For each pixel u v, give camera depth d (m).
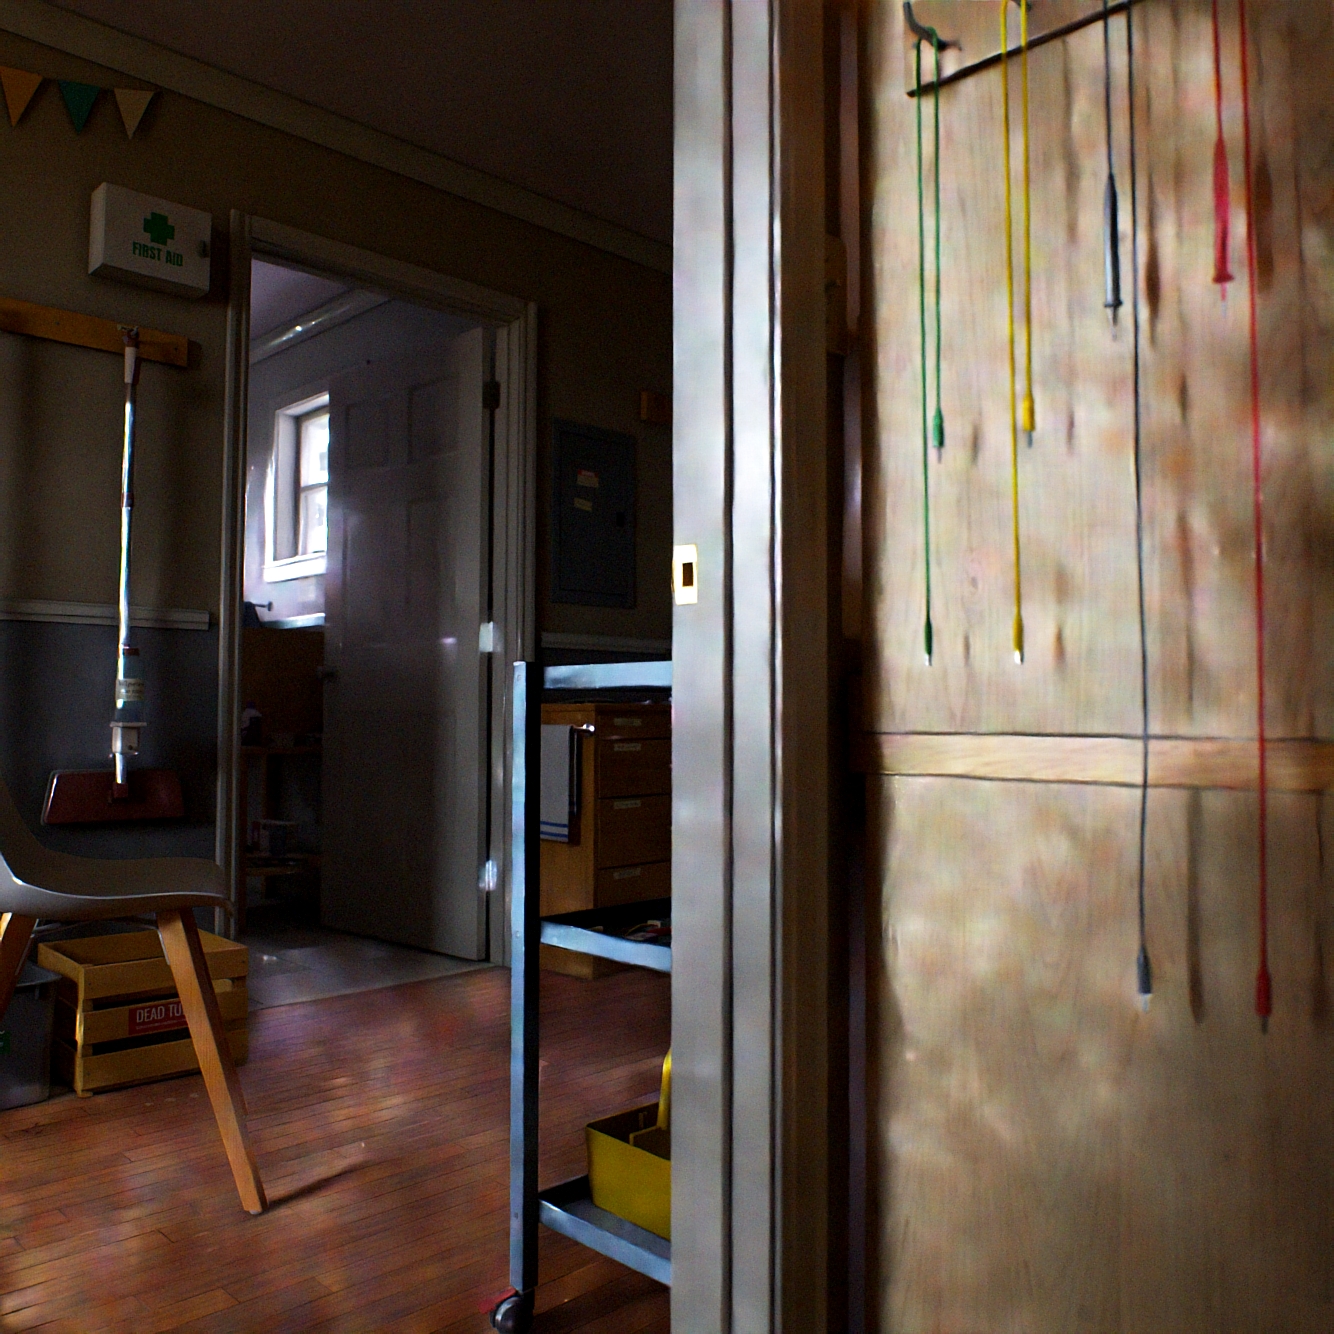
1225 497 0.859
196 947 1.857
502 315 3.628
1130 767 0.908
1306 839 0.817
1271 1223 0.823
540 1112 2.290
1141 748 0.903
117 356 2.783
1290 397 0.828
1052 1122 0.945
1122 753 0.913
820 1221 1.035
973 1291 0.989
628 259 4.007
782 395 1.041
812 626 1.052
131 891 2.076
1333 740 0.808
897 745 1.063
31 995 2.287
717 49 1.085
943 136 1.042
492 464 3.906
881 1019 1.066
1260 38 0.848
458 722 3.732
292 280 4.396
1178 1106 0.873
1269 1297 0.821
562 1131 2.185
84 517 2.721
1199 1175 0.860
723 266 1.072
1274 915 0.830
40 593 2.647
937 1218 1.017
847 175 1.137
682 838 1.101
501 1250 1.696
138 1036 2.635
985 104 1.012
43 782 2.640
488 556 3.905
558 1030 2.883
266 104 3.049
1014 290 0.988
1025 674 0.970
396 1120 2.238
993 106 1.007
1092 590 0.931
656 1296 1.562
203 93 2.938
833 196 1.120
